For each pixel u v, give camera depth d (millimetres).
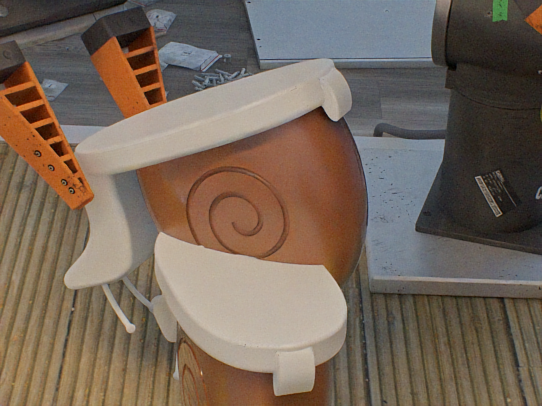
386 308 856
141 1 3319
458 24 850
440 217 913
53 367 796
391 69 3081
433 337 834
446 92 3002
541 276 870
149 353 810
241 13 3287
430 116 2910
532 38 837
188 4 3316
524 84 860
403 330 839
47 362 799
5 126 720
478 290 867
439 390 794
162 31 3189
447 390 794
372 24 3229
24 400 771
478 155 879
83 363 800
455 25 850
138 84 767
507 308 862
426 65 3093
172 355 809
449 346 828
